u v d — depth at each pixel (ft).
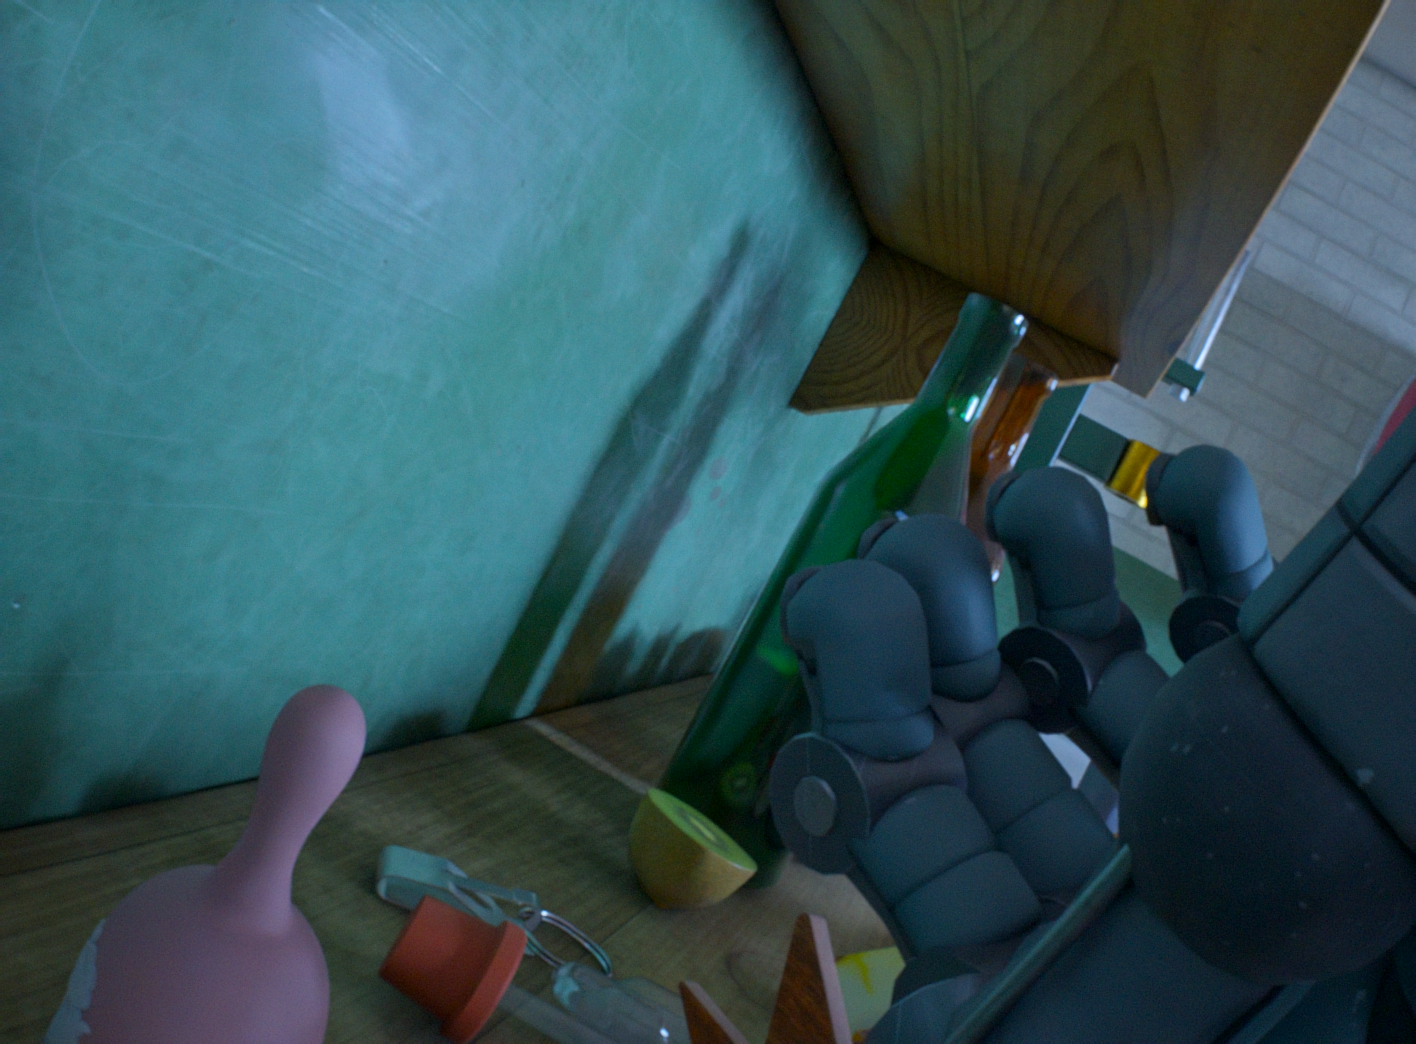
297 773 0.650
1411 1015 0.265
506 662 1.917
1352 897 0.224
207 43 0.754
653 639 2.685
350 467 1.219
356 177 0.990
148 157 0.762
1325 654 0.227
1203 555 0.511
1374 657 0.218
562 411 1.636
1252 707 0.241
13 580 0.831
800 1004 0.822
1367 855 0.219
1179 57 1.108
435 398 1.309
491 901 1.306
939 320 2.649
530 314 1.412
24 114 0.639
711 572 2.864
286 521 1.157
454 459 1.421
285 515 1.150
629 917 1.506
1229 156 1.265
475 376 1.367
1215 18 0.991
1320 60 0.946
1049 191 1.739
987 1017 0.289
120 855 1.006
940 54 1.447
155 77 0.727
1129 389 2.762
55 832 0.972
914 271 2.669
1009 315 2.612
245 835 0.669
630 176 1.461
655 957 1.425
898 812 0.429
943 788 0.441
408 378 1.237
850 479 3.964
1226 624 0.517
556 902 1.439
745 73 1.605
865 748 0.439
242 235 0.897
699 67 1.471
